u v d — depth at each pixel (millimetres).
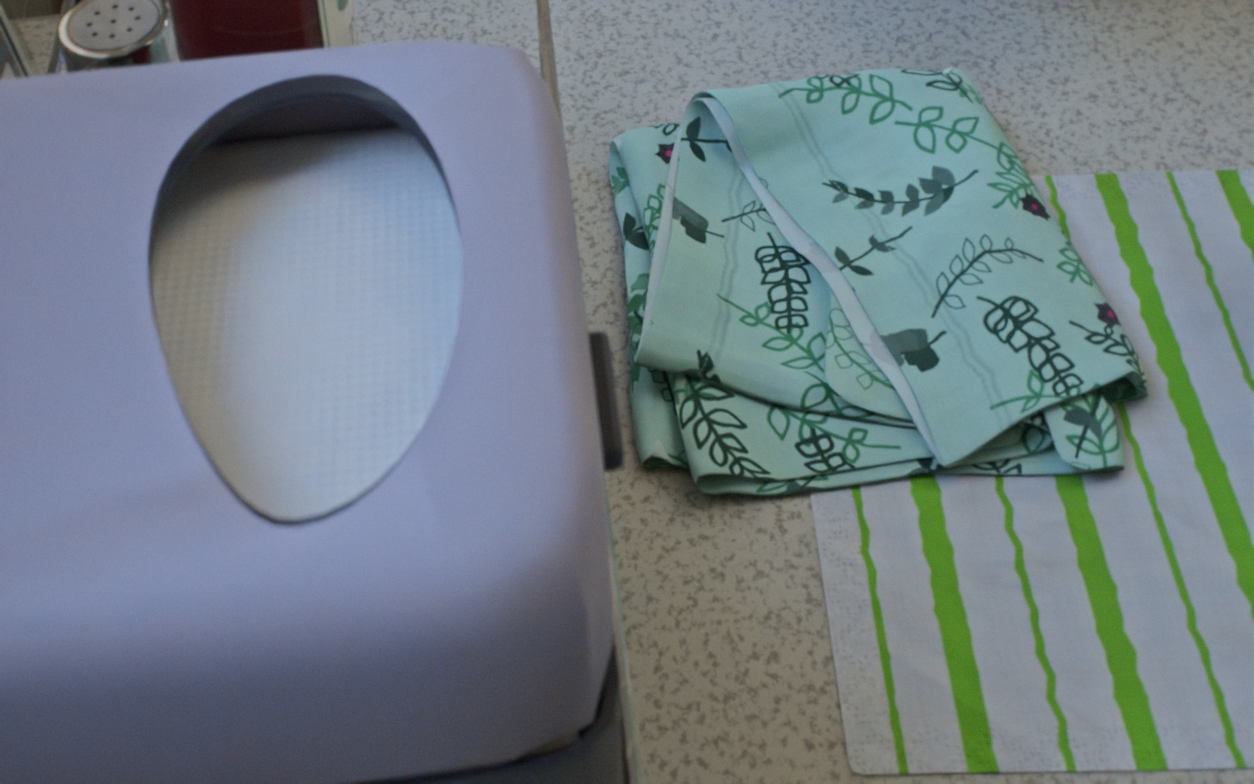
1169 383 645
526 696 341
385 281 415
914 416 619
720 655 566
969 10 821
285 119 459
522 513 331
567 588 331
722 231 696
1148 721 543
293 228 430
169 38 600
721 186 715
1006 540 595
